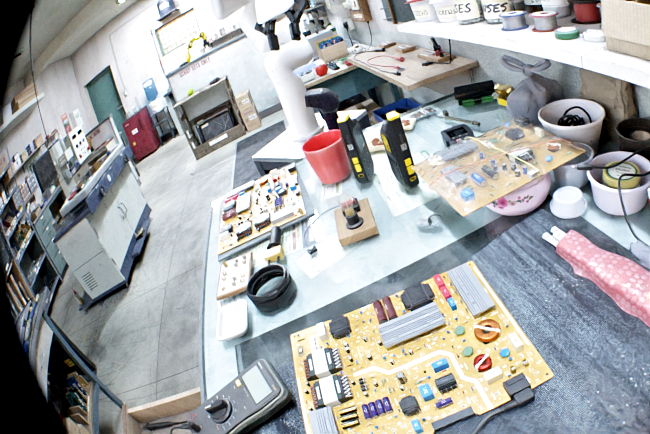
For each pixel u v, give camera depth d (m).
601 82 0.713
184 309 1.843
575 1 0.613
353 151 0.799
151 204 3.419
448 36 0.807
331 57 2.241
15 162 1.907
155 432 0.443
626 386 0.341
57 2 1.605
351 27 2.525
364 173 0.827
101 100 5.051
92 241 1.841
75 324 1.847
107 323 1.823
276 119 4.440
